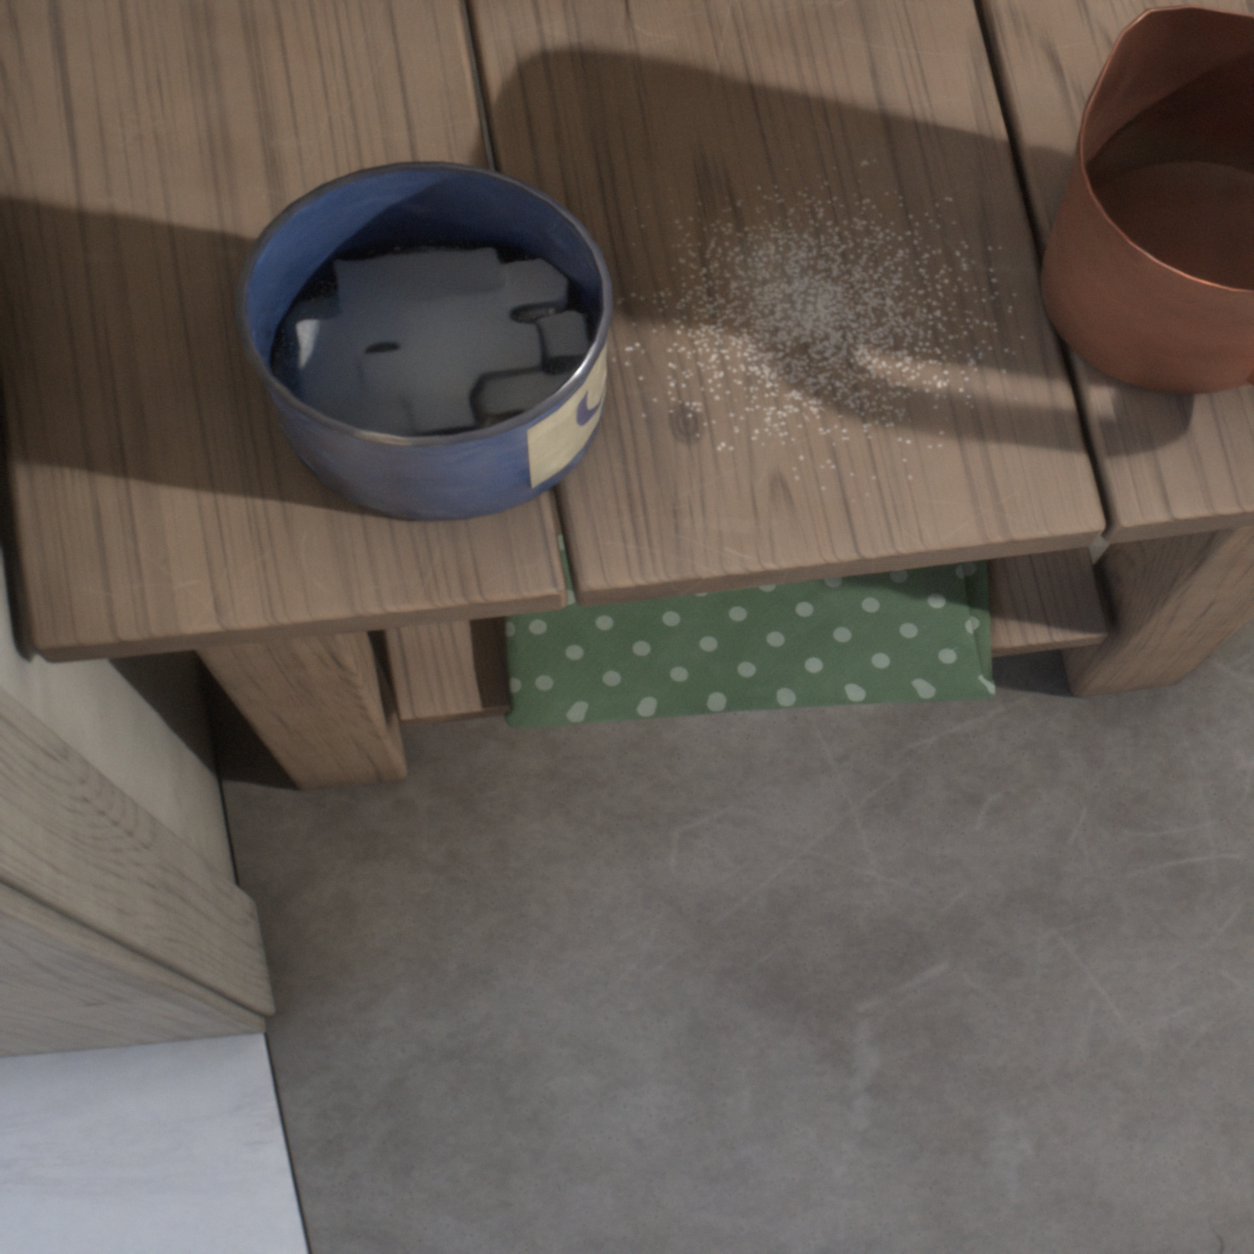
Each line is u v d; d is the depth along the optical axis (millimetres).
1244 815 1450
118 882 943
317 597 894
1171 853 1439
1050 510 926
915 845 1430
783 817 1431
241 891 1331
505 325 883
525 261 890
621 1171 1352
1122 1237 1359
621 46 978
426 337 880
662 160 963
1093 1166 1372
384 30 973
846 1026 1391
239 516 902
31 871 781
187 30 966
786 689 1279
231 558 896
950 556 931
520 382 880
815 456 927
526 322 890
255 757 1419
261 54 965
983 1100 1381
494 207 866
